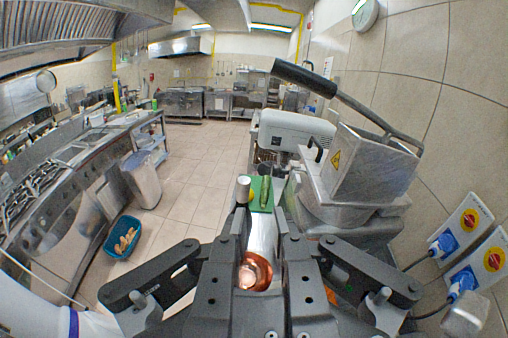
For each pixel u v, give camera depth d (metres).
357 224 0.265
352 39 0.678
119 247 0.999
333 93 0.164
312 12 1.312
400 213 0.286
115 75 1.455
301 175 0.346
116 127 1.287
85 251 0.669
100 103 1.587
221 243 0.069
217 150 2.820
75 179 0.661
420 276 0.196
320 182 0.278
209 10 1.222
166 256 0.055
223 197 1.847
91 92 2.238
